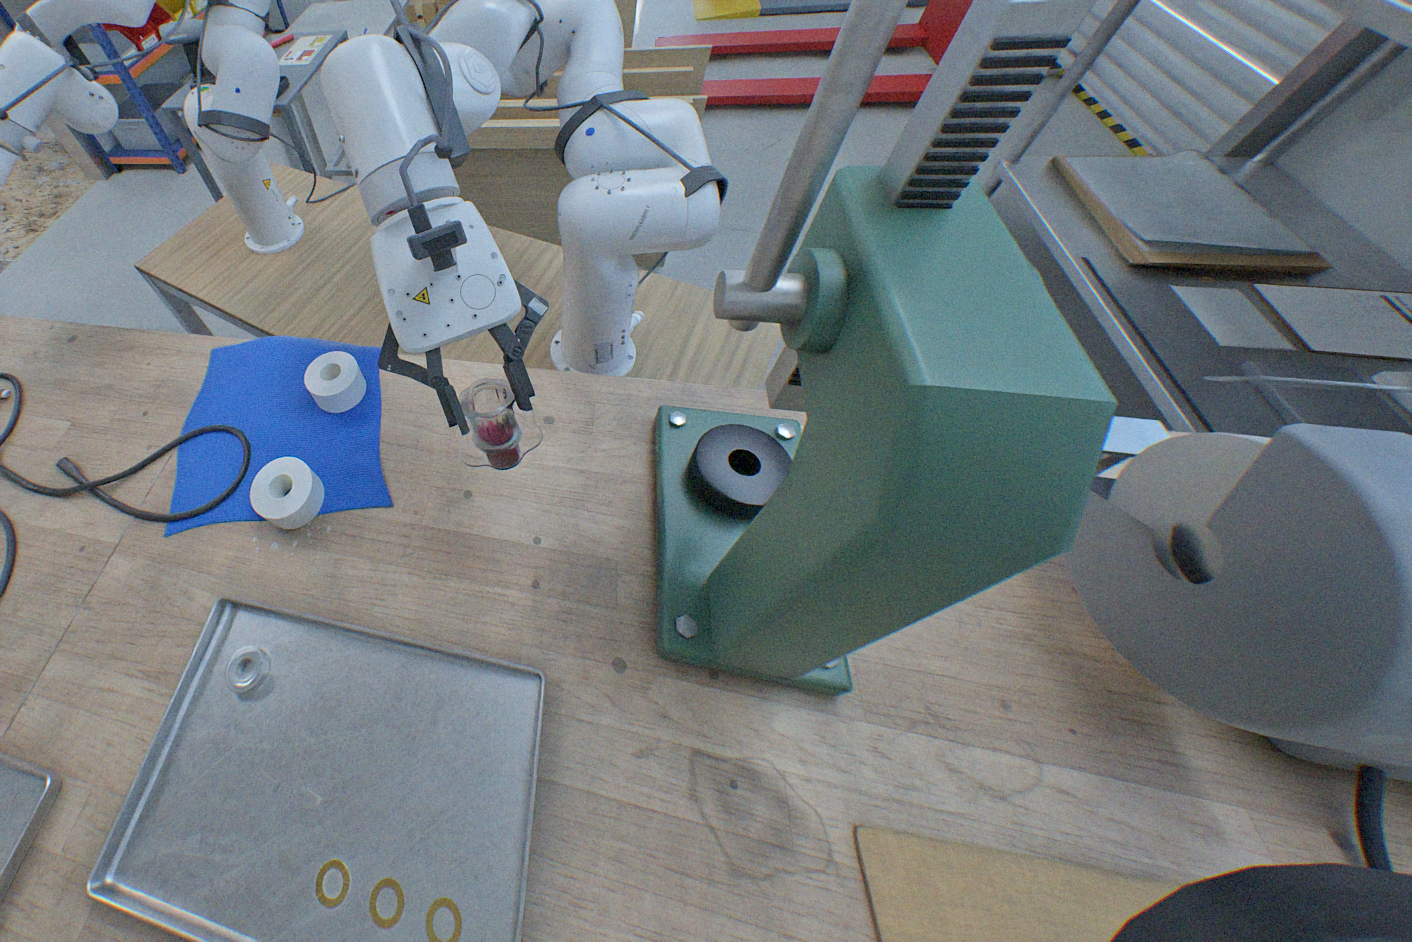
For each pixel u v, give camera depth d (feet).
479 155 4.958
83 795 1.404
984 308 0.671
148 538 1.846
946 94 0.702
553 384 2.025
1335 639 0.860
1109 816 1.136
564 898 1.168
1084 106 7.216
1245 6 5.569
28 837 1.338
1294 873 0.339
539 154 4.813
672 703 1.359
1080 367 0.604
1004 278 0.696
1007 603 1.398
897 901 1.092
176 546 1.814
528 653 1.473
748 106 8.320
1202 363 4.068
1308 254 4.428
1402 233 4.496
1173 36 6.229
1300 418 3.648
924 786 1.203
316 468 1.929
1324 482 0.889
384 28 6.506
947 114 0.701
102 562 1.813
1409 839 1.063
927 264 0.728
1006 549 0.638
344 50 1.300
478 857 1.220
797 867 1.150
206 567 1.753
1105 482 1.351
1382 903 0.313
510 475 1.814
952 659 1.340
